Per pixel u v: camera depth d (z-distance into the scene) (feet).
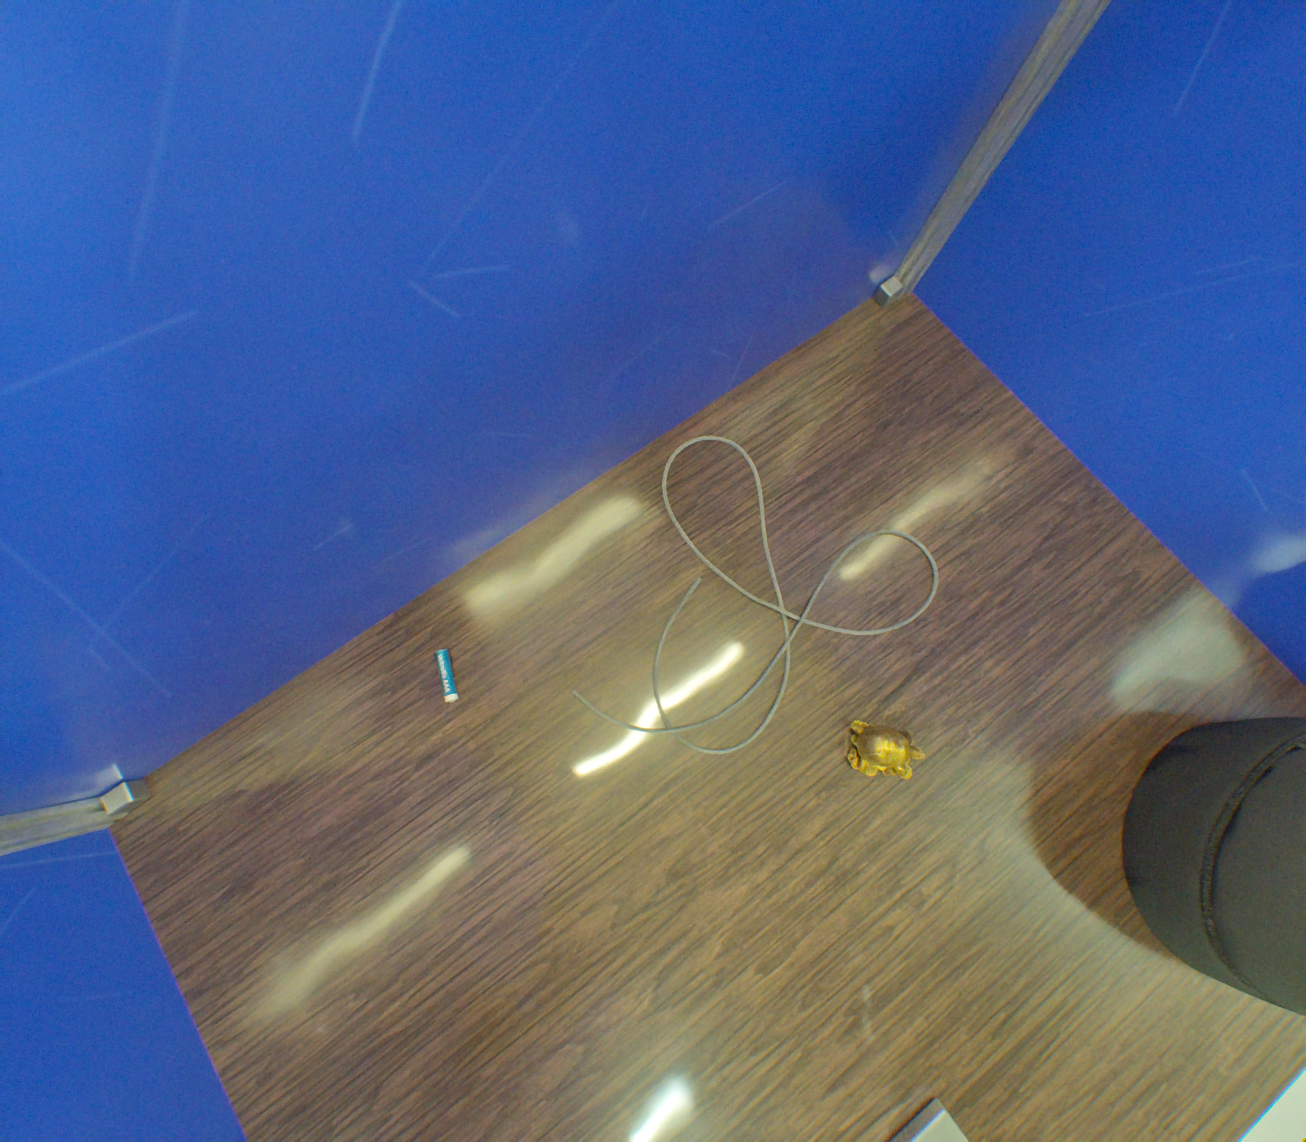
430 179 0.560
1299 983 0.998
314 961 1.240
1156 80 0.984
